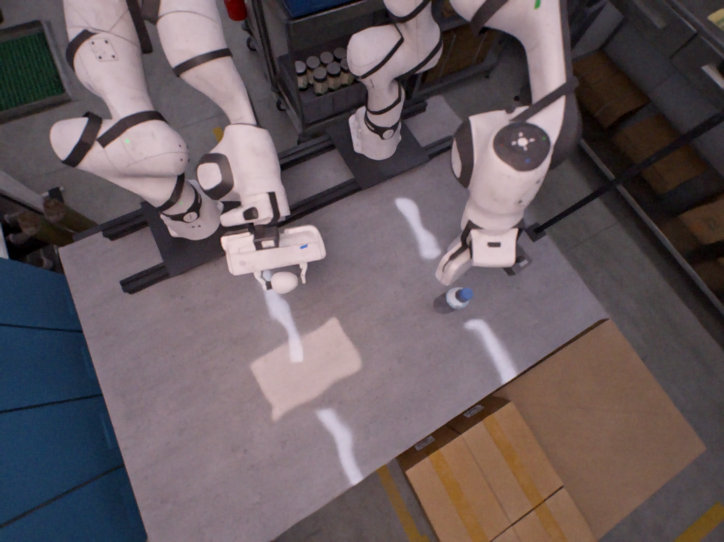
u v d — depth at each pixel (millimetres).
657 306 1858
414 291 956
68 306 1246
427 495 955
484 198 401
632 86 1978
